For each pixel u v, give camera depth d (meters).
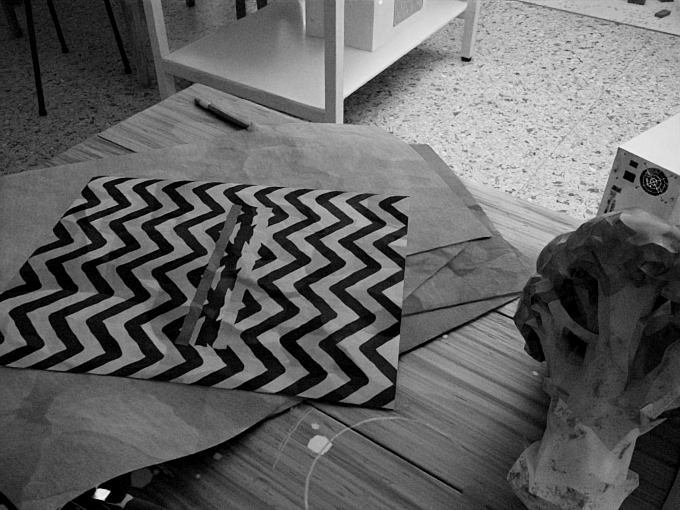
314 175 0.608
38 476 0.326
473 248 0.536
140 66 2.647
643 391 0.333
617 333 0.345
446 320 0.475
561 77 2.818
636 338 0.343
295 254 0.523
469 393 0.430
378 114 2.564
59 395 0.412
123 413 0.387
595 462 0.323
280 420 0.412
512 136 2.446
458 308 0.485
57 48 2.995
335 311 0.477
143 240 0.535
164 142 0.661
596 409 0.338
